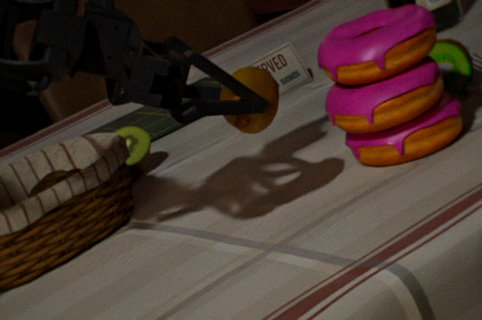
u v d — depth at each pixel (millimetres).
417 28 1016
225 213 1085
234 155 1249
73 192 1088
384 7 1691
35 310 1013
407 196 974
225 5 2225
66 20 920
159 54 930
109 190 1126
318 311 813
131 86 890
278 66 1417
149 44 997
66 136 1592
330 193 1042
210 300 907
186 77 921
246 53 1709
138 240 1095
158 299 944
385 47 1009
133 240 1099
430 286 842
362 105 1022
